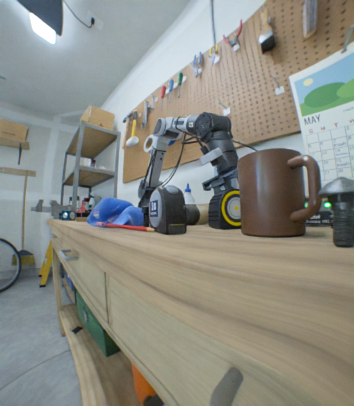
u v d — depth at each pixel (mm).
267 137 571
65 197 2445
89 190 2169
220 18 757
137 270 114
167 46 1129
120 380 524
